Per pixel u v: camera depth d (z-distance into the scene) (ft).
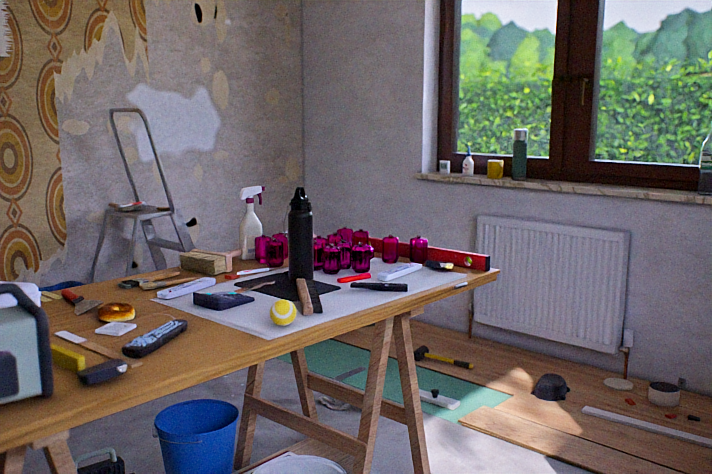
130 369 4.923
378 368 7.177
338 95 14.713
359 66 14.212
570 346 11.922
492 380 11.077
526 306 12.012
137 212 11.549
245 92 14.295
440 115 13.604
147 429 9.476
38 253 11.578
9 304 5.598
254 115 14.543
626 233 10.765
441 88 13.501
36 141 11.322
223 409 8.230
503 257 12.201
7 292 4.343
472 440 9.167
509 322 12.282
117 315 5.967
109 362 4.787
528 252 11.839
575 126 11.797
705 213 10.181
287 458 6.947
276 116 14.986
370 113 14.190
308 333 5.710
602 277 11.031
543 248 11.646
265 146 14.867
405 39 13.345
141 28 12.422
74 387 4.612
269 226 15.238
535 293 11.869
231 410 8.133
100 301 6.337
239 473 7.517
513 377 11.199
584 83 11.353
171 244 12.189
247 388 8.418
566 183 11.724
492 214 12.452
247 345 5.409
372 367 7.228
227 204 14.320
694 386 10.632
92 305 6.294
